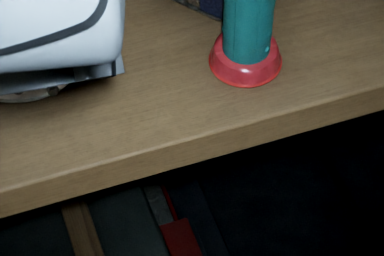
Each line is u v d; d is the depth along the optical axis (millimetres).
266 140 619
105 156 574
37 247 1063
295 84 618
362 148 1510
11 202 569
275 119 602
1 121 595
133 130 589
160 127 591
